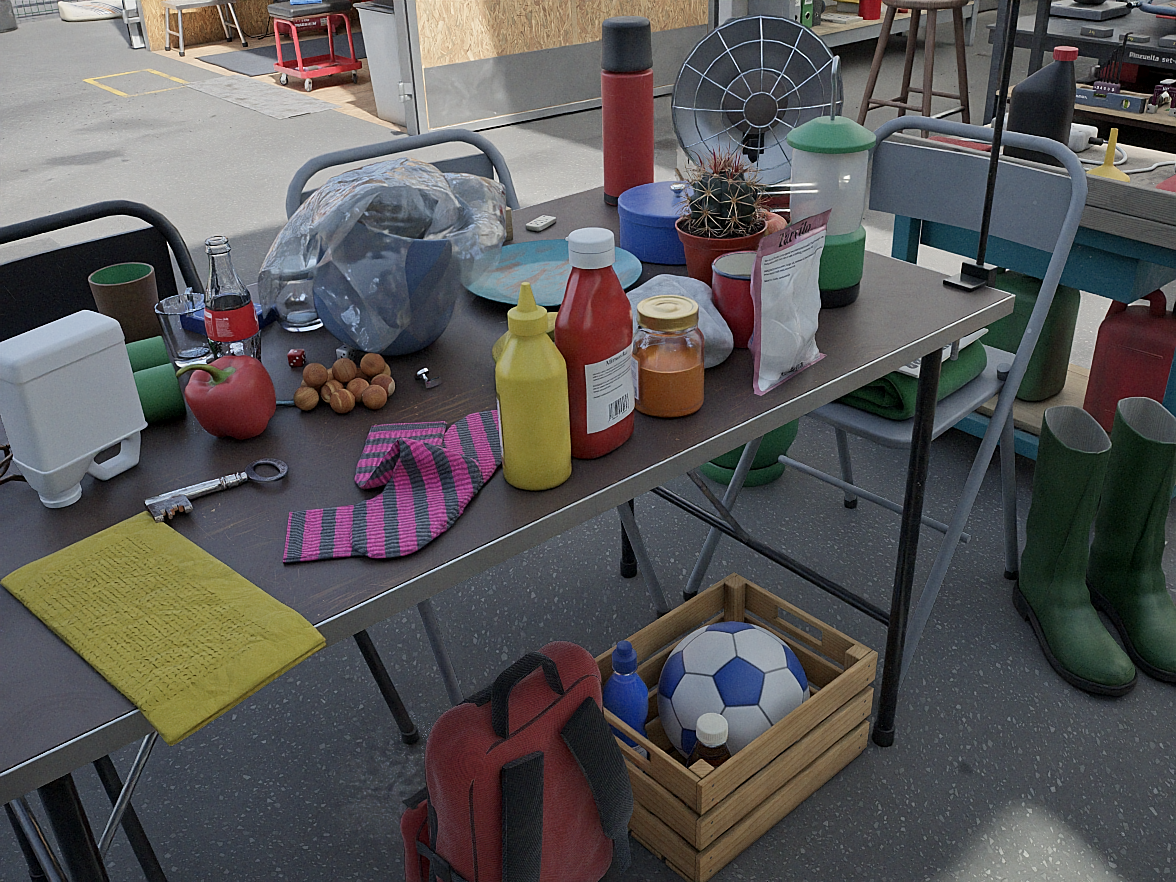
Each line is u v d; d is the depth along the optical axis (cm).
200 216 409.6
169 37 711.1
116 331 98.7
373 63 515.1
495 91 498.6
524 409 95.8
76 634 83.7
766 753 146.4
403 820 136.4
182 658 80.7
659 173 436.8
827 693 152.3
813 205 128.0
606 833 136.4
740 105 203.7
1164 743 168.0
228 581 88.6
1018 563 208.9
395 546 91.8
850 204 127.8
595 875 142.2
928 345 126.8
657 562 213.1
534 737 125.0
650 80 162.3
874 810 159.1
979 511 224.4
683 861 147.8
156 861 148.9
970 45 639.8
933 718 174.6
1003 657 186.3
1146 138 459.9
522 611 201.5
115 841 158.5
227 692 78.6
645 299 110.1
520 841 122.1
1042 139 170.9
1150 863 149.2
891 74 579.9
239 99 578.4
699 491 234.5
